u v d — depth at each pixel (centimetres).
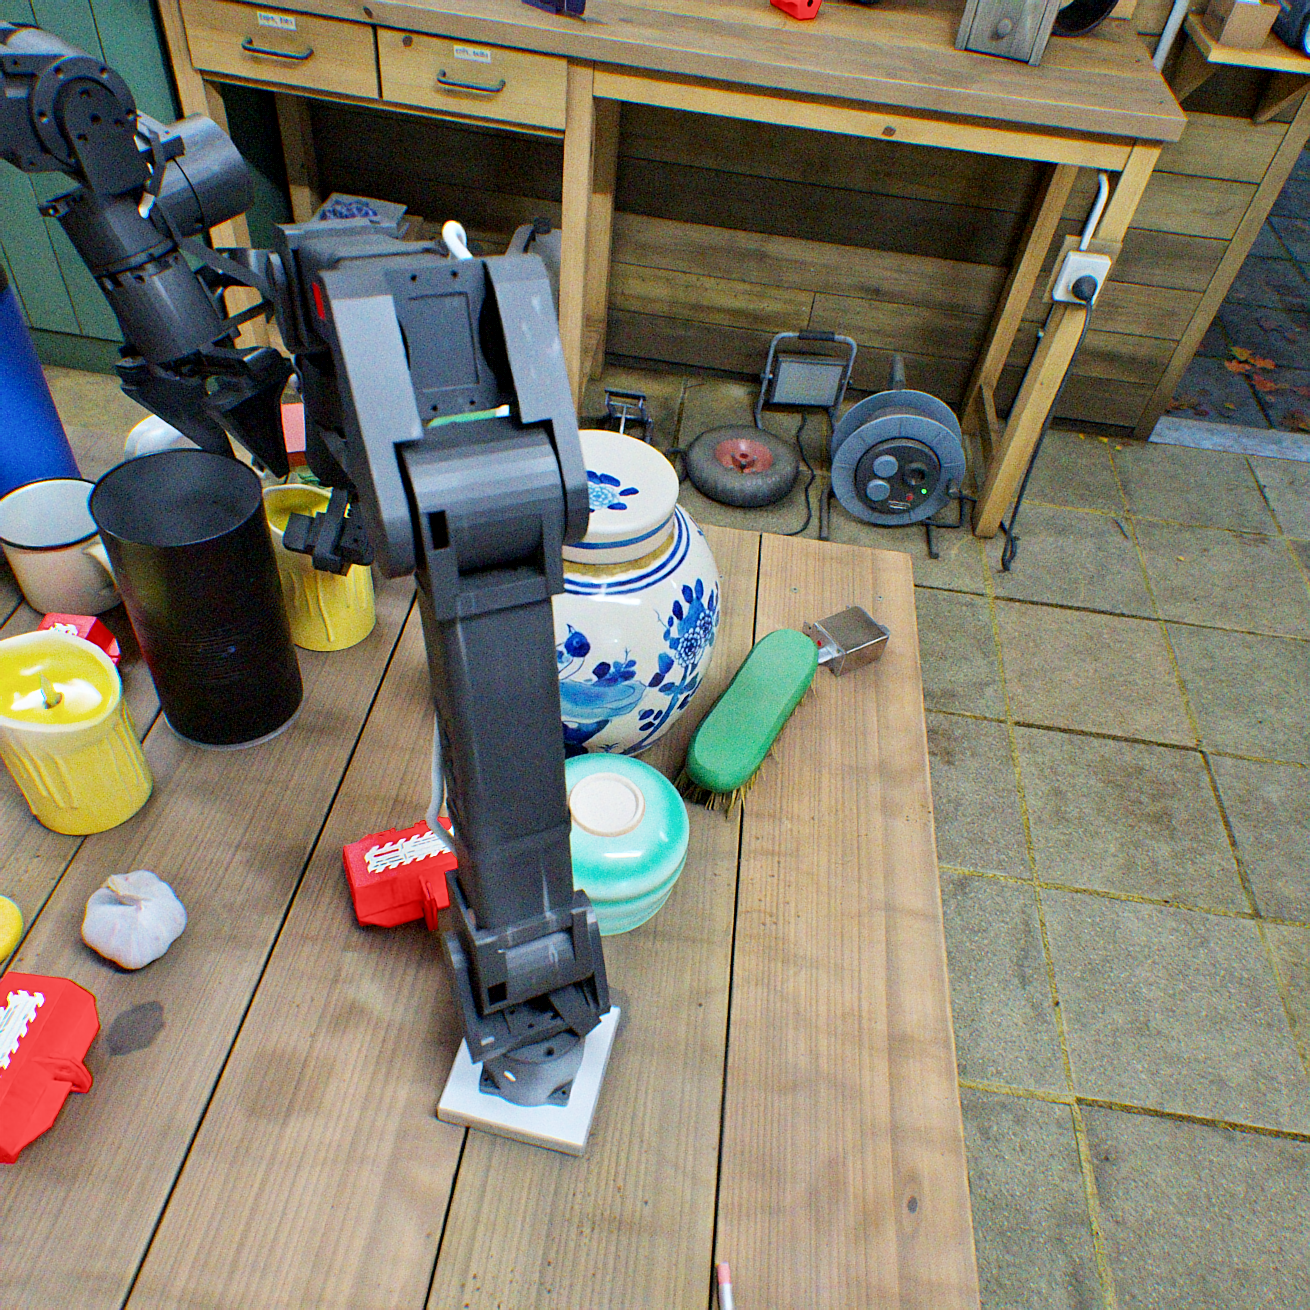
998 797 189.2
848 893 77.8
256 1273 58.0
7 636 86.5
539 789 51.4
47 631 71.0
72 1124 62.1
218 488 75.5
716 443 243.5
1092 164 183.9
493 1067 61.6
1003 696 206.6
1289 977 170.4
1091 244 191.5
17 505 87.1
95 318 235.8
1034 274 238.4
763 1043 69.3
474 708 47.6
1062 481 258.4
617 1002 70.2
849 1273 60.8
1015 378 265.6
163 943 67.4
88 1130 62.0
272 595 75.0
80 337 241.9
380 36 179.9
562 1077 62.1
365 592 86.9
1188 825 189.2
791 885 77.7
